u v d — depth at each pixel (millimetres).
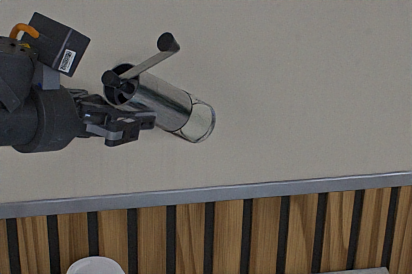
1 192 1434
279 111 1454
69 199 1456
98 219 1483
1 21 1303
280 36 1392
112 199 1469
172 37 1070
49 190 1448
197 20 1356
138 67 1113
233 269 1580
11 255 1499
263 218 1540
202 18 1356
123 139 1078
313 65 1426
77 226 1482
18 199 1445
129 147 1437
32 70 994
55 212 1462
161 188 1483
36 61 999
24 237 1474
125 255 1526
